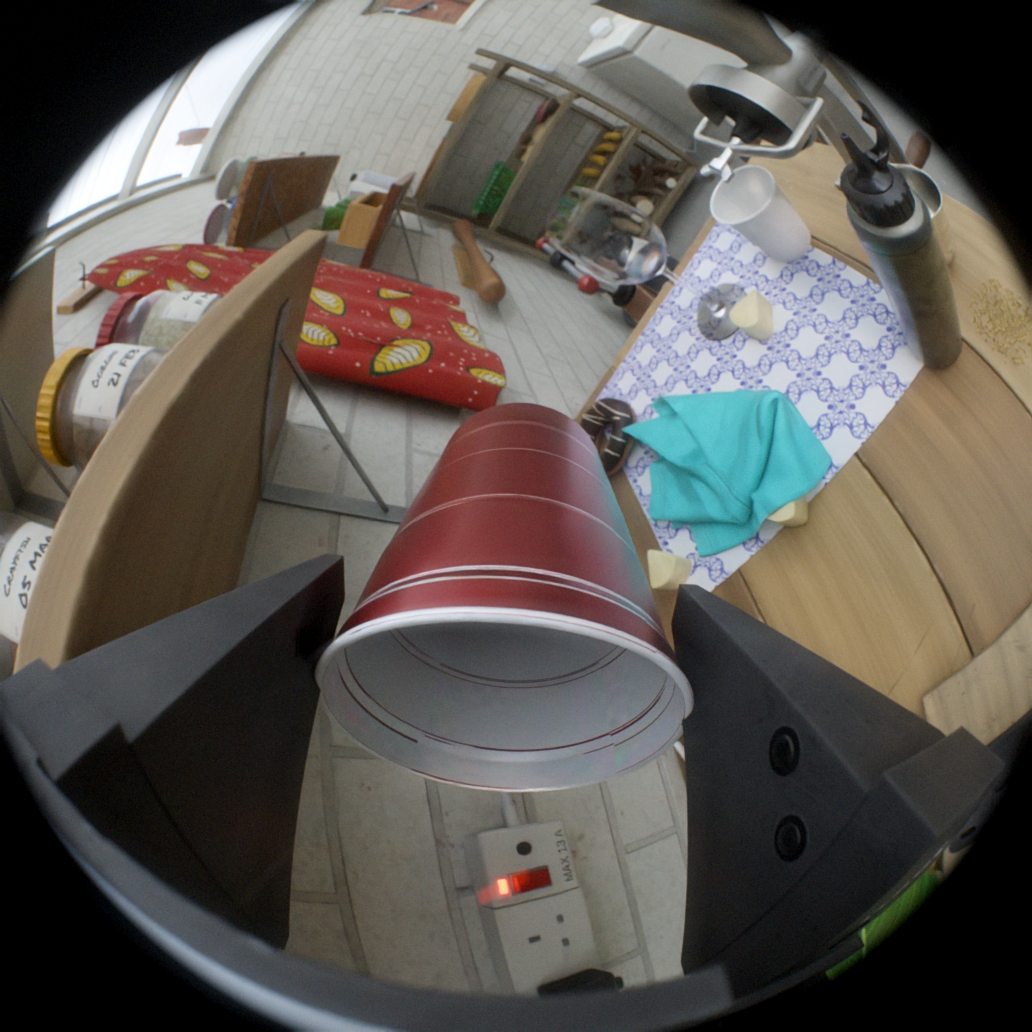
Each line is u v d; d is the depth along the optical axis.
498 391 0.558
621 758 0.107
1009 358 0.105
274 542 0.326
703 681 0.078
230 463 0.208
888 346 0.217
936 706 0.141
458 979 0.145
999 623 0.116
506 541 0.084
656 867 0.263
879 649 0.208
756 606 0.323
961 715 0.119
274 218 0.781
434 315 0.638
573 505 0.102
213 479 0.176
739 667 0.066
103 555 0.068
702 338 0.417
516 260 1.668
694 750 0.075
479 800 0.262
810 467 0.278
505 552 0.081
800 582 0.285
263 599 0.067
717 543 0.368
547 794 0.286
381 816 0.224
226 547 0.230
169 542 0.122
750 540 0.338
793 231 0.264
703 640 0.082
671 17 0.092
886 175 0.078
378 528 0.392
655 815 0.304
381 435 0.481
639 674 0.116
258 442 0.287
